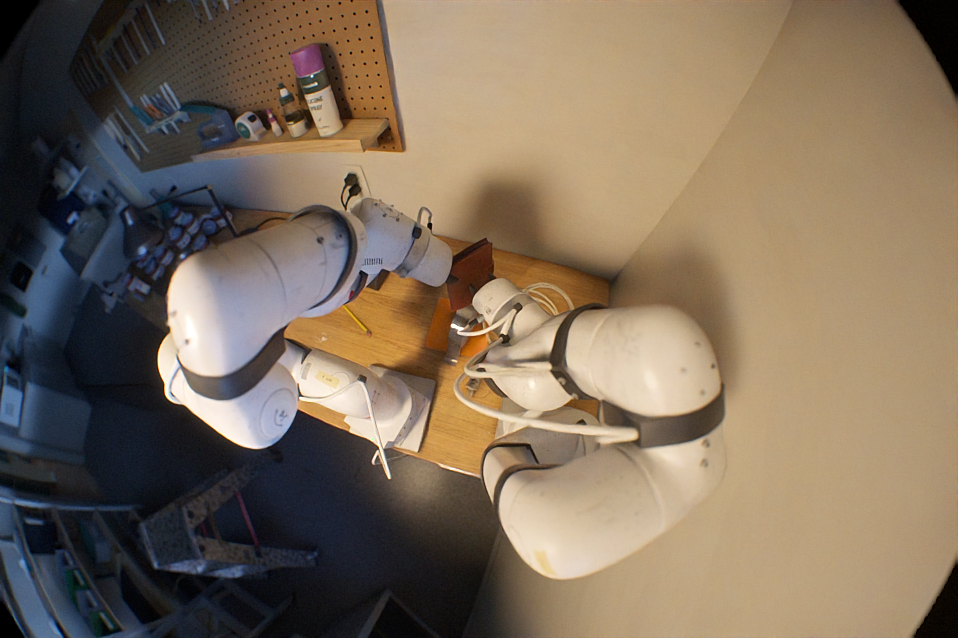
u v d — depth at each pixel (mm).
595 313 219
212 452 1325
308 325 709
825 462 102
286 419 193
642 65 272
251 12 229
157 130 464
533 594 571
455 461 587
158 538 510
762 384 207
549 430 339
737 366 255
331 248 213
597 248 696
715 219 335
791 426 154
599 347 182
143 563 772
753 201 245
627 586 285
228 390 139
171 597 722
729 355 274
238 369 143
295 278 177
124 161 652
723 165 307
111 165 647
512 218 698
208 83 368
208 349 123
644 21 208
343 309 728
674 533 258
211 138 481
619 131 395
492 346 341
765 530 135
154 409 1288
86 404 1228
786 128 160
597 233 649
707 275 349
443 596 1094
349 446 1407
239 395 147
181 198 935
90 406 1279
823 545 68
